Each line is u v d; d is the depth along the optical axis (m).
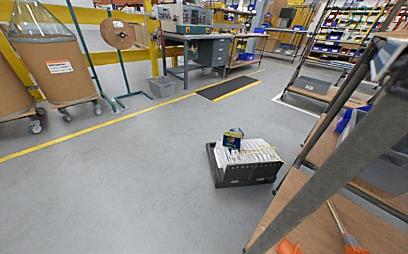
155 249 0.707
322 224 0.494
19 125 1.399
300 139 1.477
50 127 1.401
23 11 1.466
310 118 1.838
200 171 1.091
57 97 1.313
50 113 1.592
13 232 0.729
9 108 1.127
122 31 1.498
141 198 0.903
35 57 1.114
